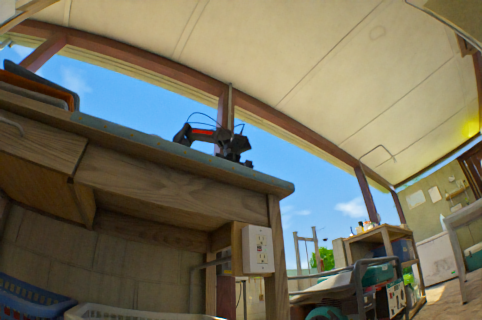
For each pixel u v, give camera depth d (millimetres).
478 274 1286
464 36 592
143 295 732
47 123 338
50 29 989
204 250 939
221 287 959
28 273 464
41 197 466
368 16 1236
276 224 609
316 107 2204
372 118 2306
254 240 504
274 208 637
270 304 486
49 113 320
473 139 2374
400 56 1515
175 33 1440
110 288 665
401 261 1517
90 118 378
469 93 1653
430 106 2009
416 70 1609
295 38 1521
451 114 2057
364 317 613
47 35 1003
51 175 359
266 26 1435
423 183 3237
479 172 2183
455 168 2636
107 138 409
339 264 1645
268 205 632
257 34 1500
